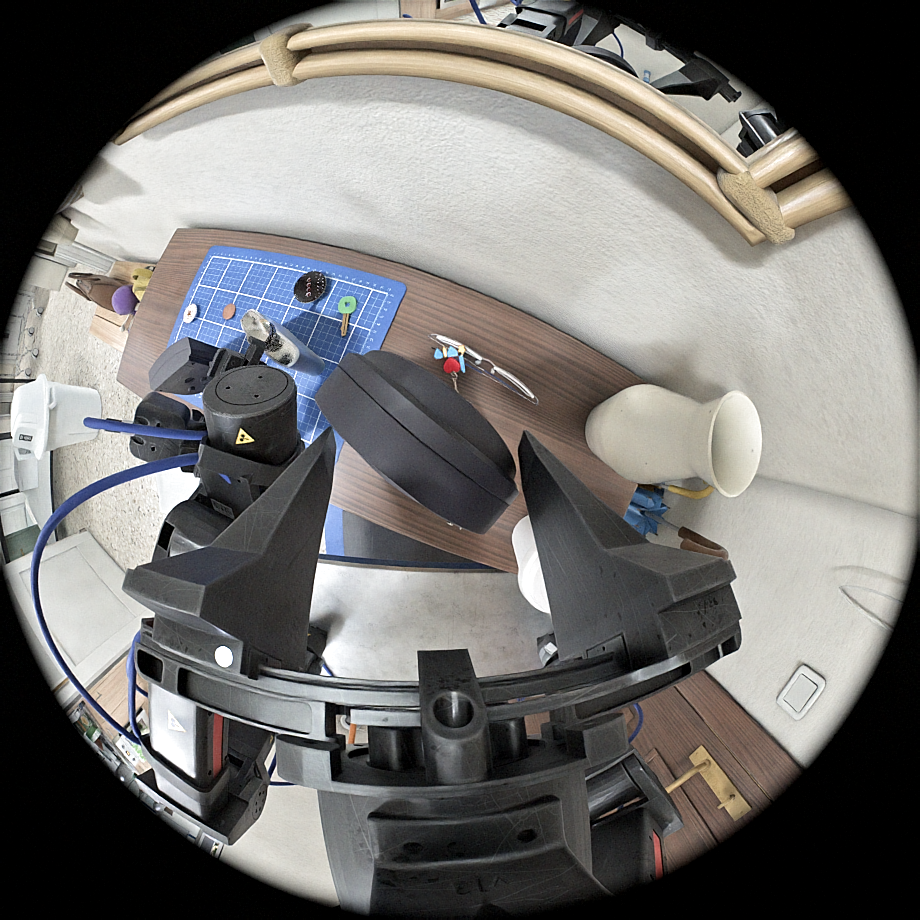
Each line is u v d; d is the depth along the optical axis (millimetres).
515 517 388
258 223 316
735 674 322
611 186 128
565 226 192
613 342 356
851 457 155
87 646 479
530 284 314
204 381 295
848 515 209
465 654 54
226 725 115
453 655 53
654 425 237
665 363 328
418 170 176
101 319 565
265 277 330
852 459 155
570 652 84
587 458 386
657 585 52
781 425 252
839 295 61
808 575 266
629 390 287
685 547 393
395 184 201
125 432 132
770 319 139
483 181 173
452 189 193
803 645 207
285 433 172
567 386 375
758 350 182
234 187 211
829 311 78
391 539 945
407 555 954
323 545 1188
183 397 339
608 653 62
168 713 80
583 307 310
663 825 67
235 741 152
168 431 151
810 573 263
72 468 1008
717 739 254
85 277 343
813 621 211
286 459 193
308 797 655
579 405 378
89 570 856
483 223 231
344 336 349
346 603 464
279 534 69
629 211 142
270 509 72
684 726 351
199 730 85
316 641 433
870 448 111
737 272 127
